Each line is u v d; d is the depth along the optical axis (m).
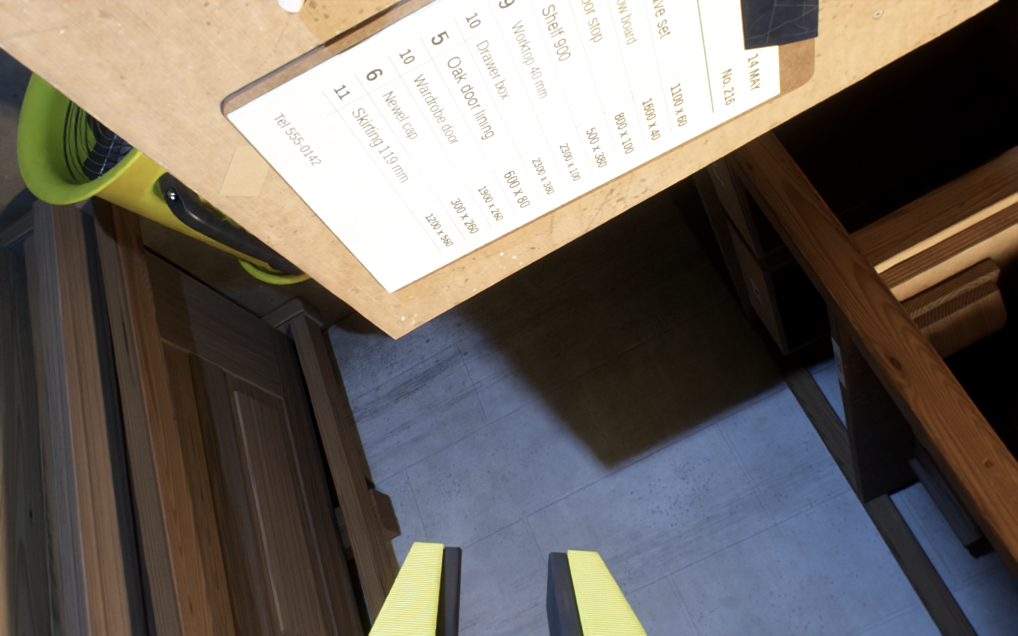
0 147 1.533
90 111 0.431
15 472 1.413
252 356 1.967
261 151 0.482
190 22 0.410
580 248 2.104
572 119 0.548
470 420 2.041
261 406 1.897
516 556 1.873
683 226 2.020
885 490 1.552
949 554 1.562
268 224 0.539
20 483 1.412
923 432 0.728
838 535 1.646
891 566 1.591
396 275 0.617
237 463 1.698
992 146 1.299
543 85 0.515
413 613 0.081
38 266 1.508
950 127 1.267
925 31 0.606
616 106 0.553
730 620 1.662
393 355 2.198
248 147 0.483
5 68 1.416
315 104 0.468
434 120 0.508
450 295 0.672
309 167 0.504
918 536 1.593
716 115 0.595
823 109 1.257
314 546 1.825
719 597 1.685
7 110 1.479
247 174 0.499
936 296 0.840
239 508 1.630
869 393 1.058
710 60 0.548
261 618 1.528
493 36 0.472
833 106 1.259
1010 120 1.236
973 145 1.311
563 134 0.557
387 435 2.114
